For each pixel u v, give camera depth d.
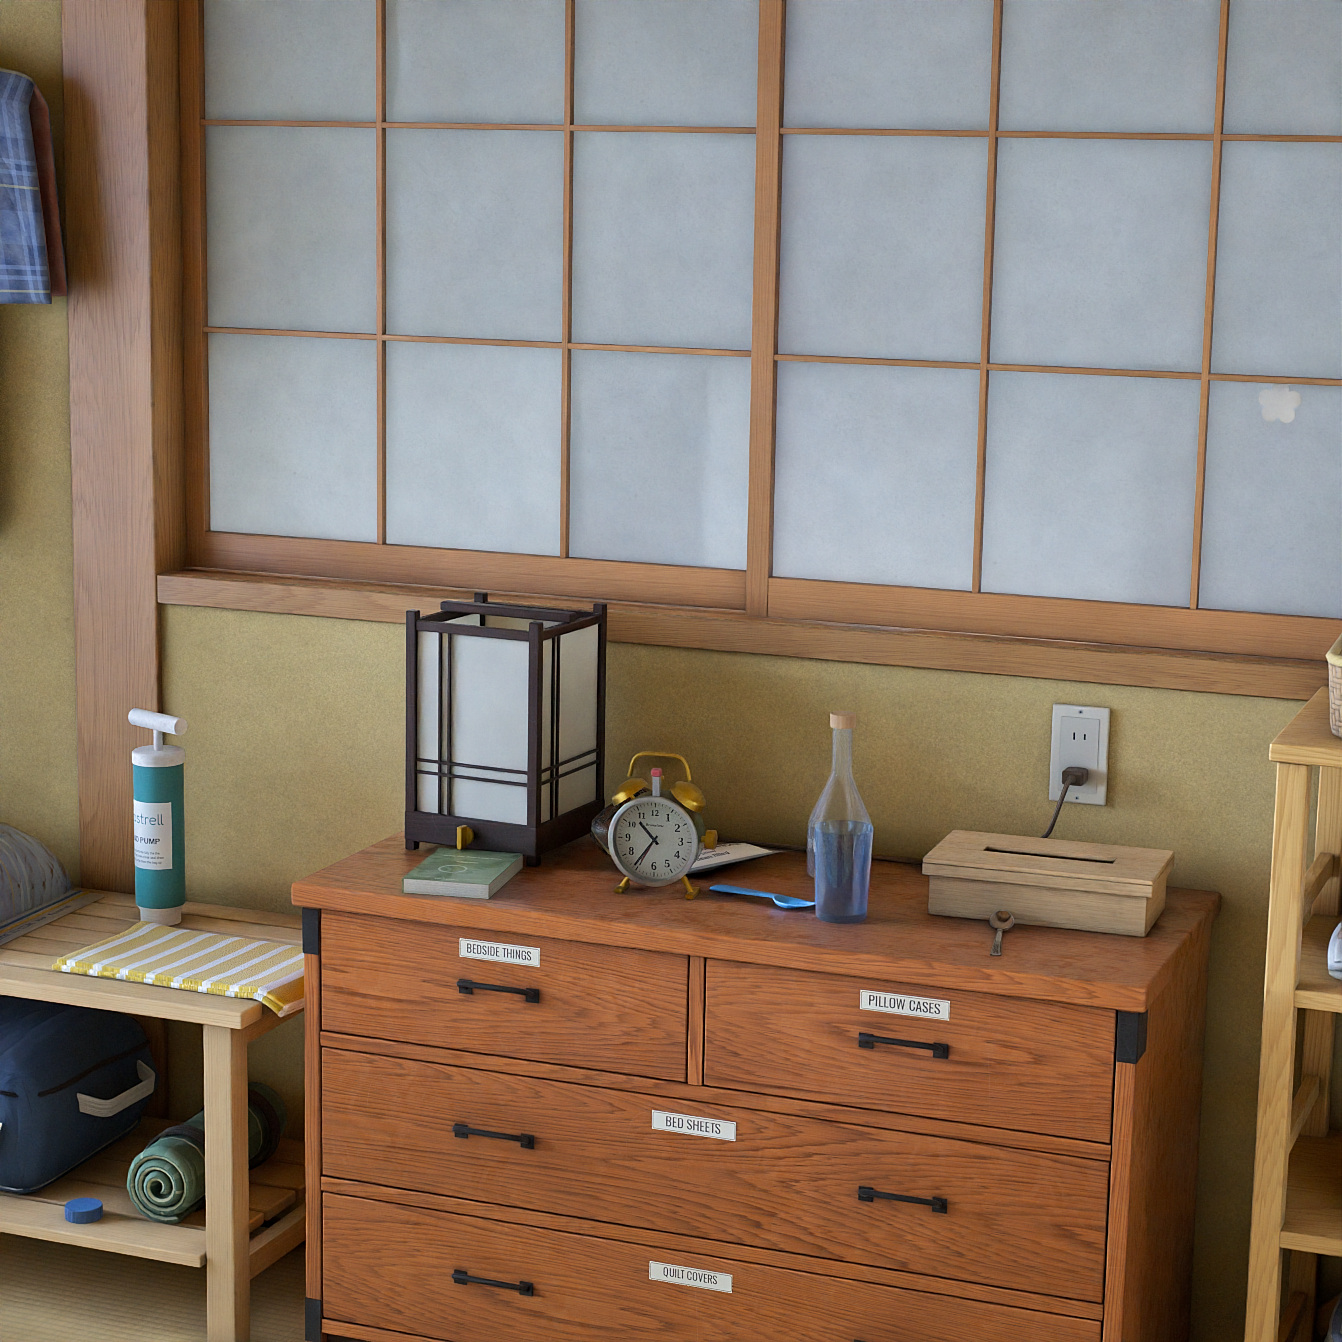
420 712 3.591
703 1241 3.344
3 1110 3.760
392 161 3.841
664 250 3.718
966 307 3.546
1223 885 3.494
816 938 3.253
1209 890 3.502
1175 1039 3.330
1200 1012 3.477
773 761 3.688
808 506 3.667
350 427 3.931
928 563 3.620
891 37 3.525
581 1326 3.424
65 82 3.896
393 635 3.863
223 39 3.905
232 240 3.951
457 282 3.835
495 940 3.380
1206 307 3.423
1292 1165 3.360
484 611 3.621
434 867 3.468
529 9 3.732
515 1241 3.438
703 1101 3.320
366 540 3.951
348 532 3.959
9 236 3.865
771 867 3.571
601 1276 3.402
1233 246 3.413
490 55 3.763
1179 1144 3.414
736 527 3.745
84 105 3.891
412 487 3.911
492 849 3.568
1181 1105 3.405
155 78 3.866
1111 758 3.520
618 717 3.759
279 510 3.994
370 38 3.823
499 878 3.442
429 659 3.573
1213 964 3.515
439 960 3.413
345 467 3.944
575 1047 3.364
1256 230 3.400
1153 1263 3.315
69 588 4.043
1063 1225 3.174
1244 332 3.425
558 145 3.749
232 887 4.024
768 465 3.660
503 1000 3.389
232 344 3.978
